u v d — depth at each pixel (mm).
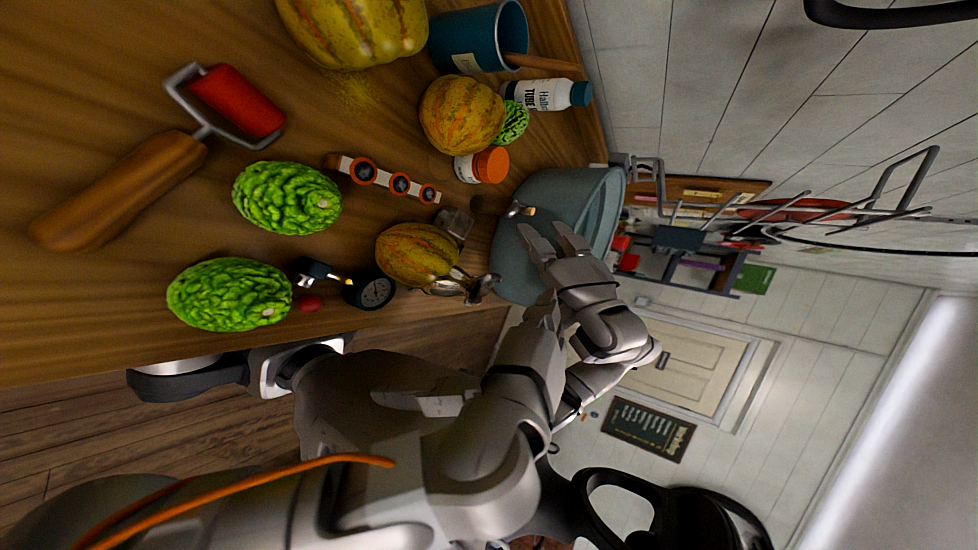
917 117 512
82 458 892
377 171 310
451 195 455
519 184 626
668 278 2192
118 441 948
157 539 122
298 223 229
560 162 770
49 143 161
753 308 2535
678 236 1805
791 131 625
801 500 2356
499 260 612
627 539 287
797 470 2374
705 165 875
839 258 1782
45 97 155
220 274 207
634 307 2901
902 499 1908
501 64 315
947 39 370
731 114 609
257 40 215
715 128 672
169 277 221
